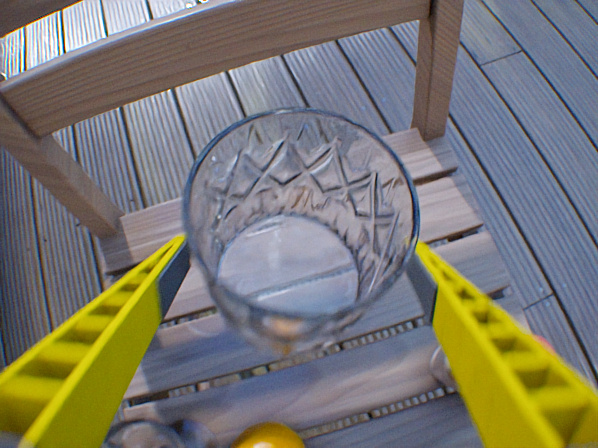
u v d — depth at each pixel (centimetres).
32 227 101.4
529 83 102.5
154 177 102.6
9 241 100.9
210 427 40.2
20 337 91.3
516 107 100.3
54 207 102.9
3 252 99.8
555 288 84.0
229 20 31.5
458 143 98.0
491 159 95.7
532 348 8.6
